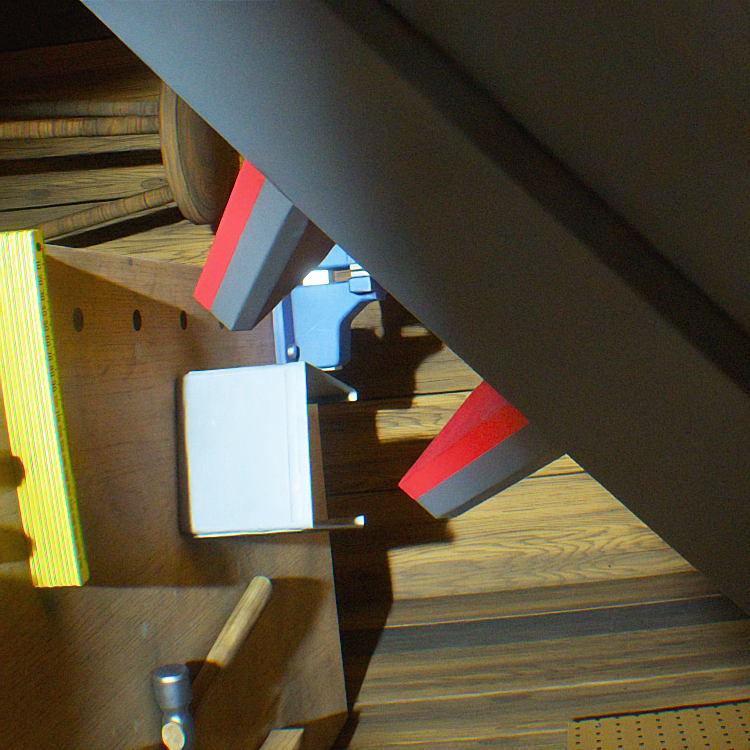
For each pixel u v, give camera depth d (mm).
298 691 1302
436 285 94
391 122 85
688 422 88
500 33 78
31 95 2373
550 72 78
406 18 82
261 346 1329
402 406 2305
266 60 88
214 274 143
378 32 81
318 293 1438
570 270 84
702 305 82
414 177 87
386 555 2273
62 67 2380
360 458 2292
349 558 2272
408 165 87
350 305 1436
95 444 831
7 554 674
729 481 89
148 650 877
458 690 1633
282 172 95
